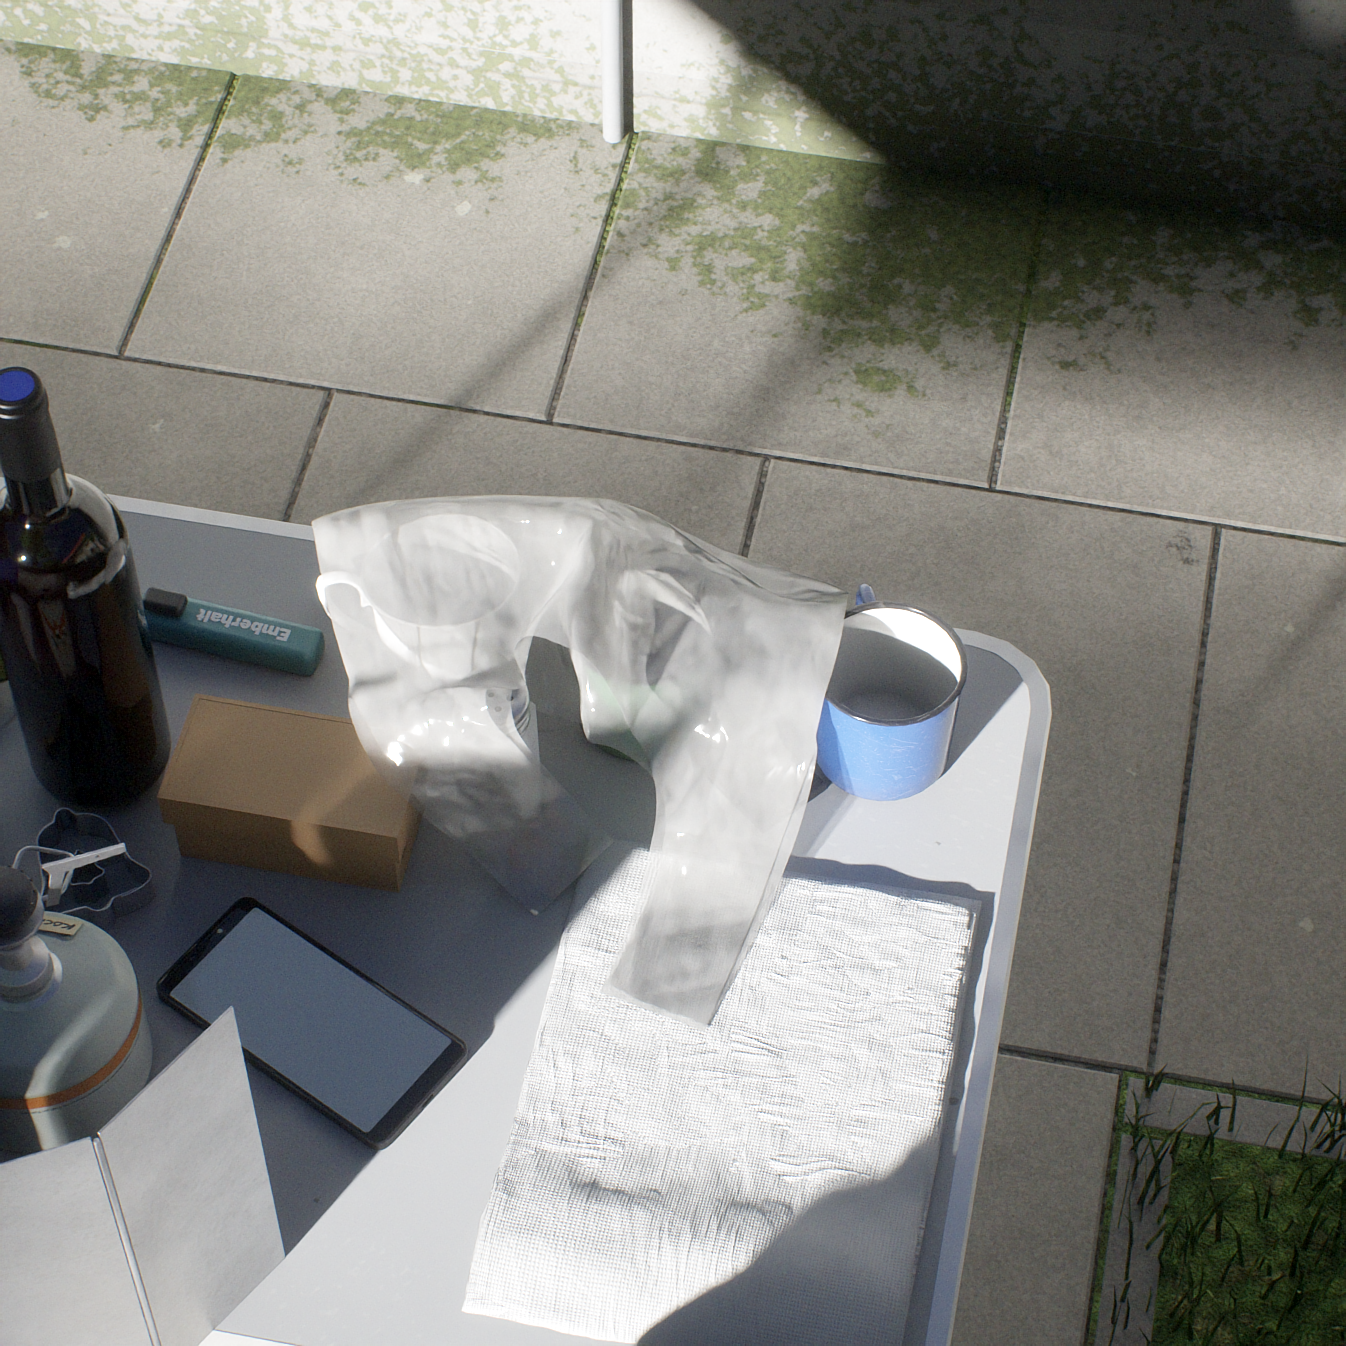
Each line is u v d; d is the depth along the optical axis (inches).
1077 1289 91.11
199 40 121.07
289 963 65.36
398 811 65.24
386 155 119.29
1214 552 107.94
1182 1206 92.76
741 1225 61.46
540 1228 61.46
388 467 109.90
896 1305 60.34
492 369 112.71
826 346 113.48
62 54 122.58
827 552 107.67
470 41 118.34
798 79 116.62
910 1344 60.67
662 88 118.32
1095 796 101.60
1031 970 97.63
